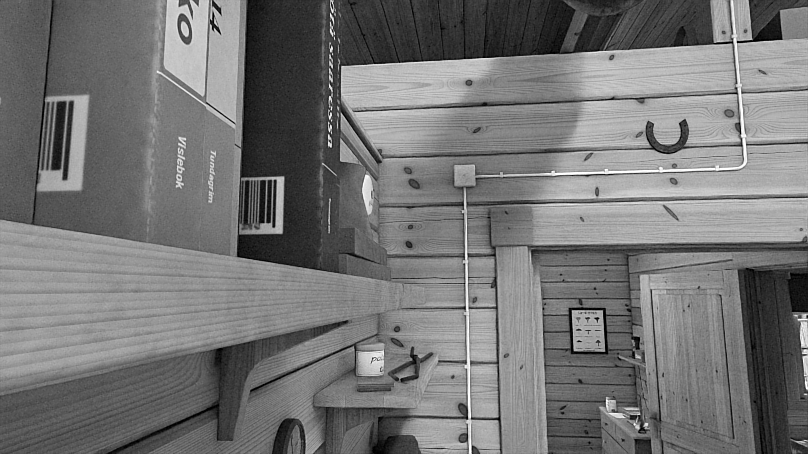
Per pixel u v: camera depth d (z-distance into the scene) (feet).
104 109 0.396
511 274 5.298
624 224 5.234
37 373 0.225
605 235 5.241
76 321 0.247
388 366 4.360
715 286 10.335
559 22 11.274
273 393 2.516
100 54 0.403
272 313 0.491
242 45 0.689
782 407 9.495
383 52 9.492
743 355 9.684
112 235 0.382
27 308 0.220
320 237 0.733
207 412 1.937
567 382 16.930
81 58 0.405
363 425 4.600
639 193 5.315
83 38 0.407
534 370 5.201
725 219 5.129
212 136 0.521
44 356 0.229
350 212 2.073
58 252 0.237
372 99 5.790
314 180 0.744
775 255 8.905
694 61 5.430
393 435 5.098
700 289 10.740
